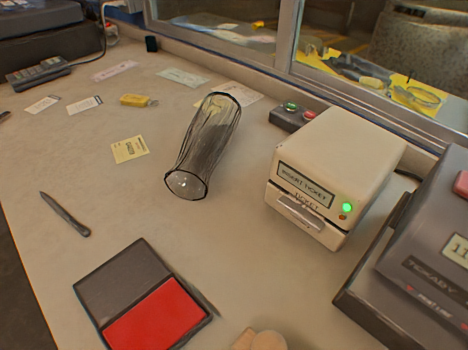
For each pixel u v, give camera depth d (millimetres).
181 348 261
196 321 270
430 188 229
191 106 598
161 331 261
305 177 305
